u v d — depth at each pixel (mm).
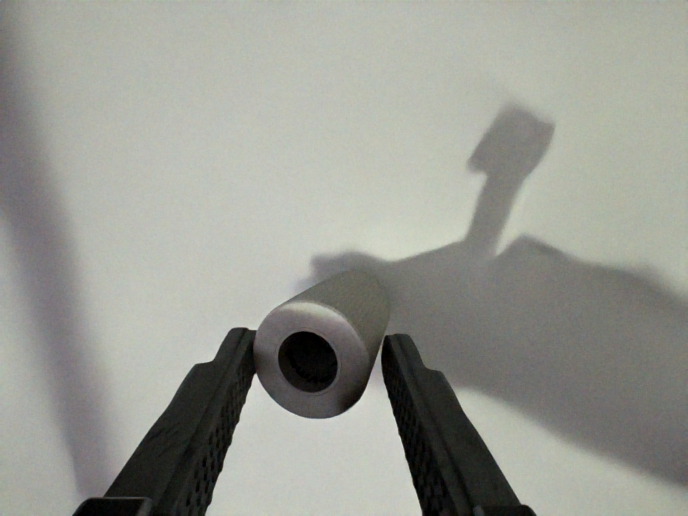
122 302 223
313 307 101
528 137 142
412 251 163
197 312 206
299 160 174
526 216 147
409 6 149
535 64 138
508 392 159
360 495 190
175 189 199
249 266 191
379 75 157
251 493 213
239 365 97
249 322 196
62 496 270
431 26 148
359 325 102
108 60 200
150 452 65
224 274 197
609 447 149
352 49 159
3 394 275
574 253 143
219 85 181
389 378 116
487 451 72
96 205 218
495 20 140
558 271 146
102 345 234
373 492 187
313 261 179
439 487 65
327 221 174
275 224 183
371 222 167
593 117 135
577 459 154
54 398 257
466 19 143
